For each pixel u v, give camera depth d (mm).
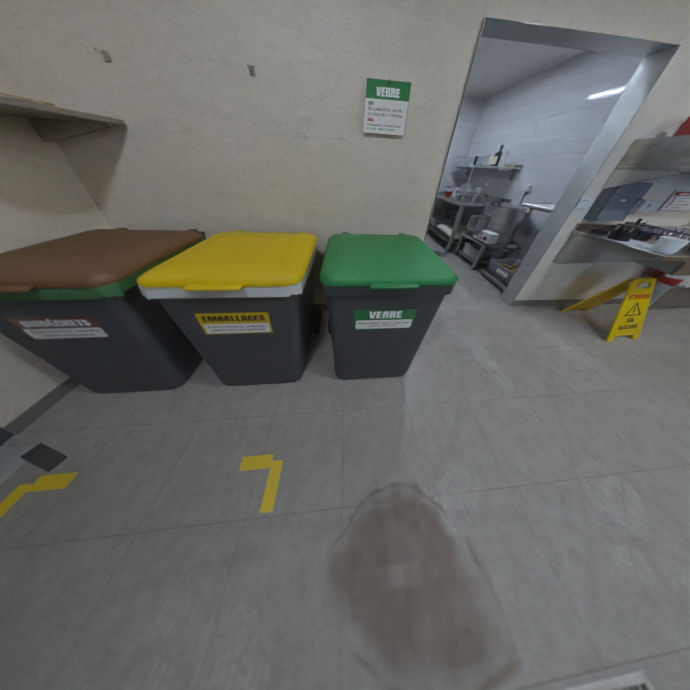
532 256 1565
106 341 758
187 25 751
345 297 734
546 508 705
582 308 1707
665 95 1007
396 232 1290
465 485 746
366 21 784
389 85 878
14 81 783
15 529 612
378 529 646
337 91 890
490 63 2028
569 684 462
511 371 1184
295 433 862
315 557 594
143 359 835
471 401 1019
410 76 884
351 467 775
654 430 942
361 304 761
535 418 963
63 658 460
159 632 490
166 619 505
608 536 656
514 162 2447
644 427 951
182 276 635
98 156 942
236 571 568
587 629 520
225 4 732
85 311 670
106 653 467
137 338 767
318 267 1383
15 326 680
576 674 472
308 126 949
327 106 915
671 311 1815
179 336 944
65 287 597
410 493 721
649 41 884
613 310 1784
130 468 742
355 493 714
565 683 463
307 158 1021
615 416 989
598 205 1274
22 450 769
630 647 502
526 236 2257
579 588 571
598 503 722
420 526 655
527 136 2282
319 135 972
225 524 640
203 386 1019
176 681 446
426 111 957
